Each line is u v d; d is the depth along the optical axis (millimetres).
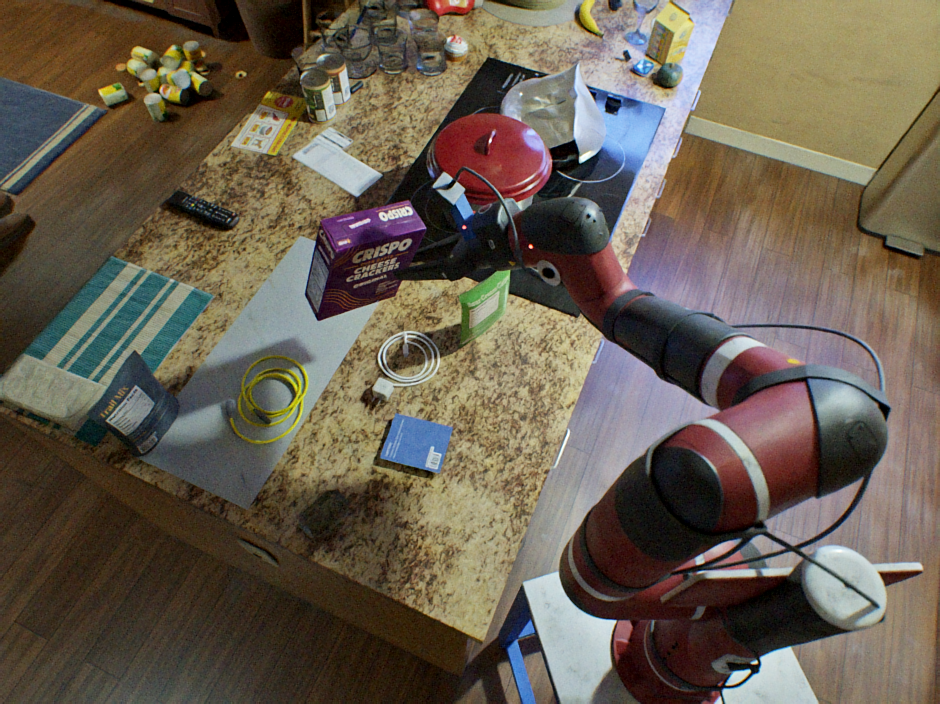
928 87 2490
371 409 1235
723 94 2847
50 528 2005
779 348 2430
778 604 697
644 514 575
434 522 1124
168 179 2806
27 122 2963
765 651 795
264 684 1795
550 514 2071
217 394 1241
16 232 2594
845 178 2916
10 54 3231
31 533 1995
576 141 1477
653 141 1658
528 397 1258
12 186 2744
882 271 2643
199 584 1930
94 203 2721
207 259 1416
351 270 1013
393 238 997
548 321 1354
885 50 2448
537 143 1372
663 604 813
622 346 868
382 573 1076
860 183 2906
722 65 2747
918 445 2235
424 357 1299
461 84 1759
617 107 1705
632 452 2192
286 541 1100
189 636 1854
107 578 1932
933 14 2295
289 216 1489
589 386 2322
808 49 2557
